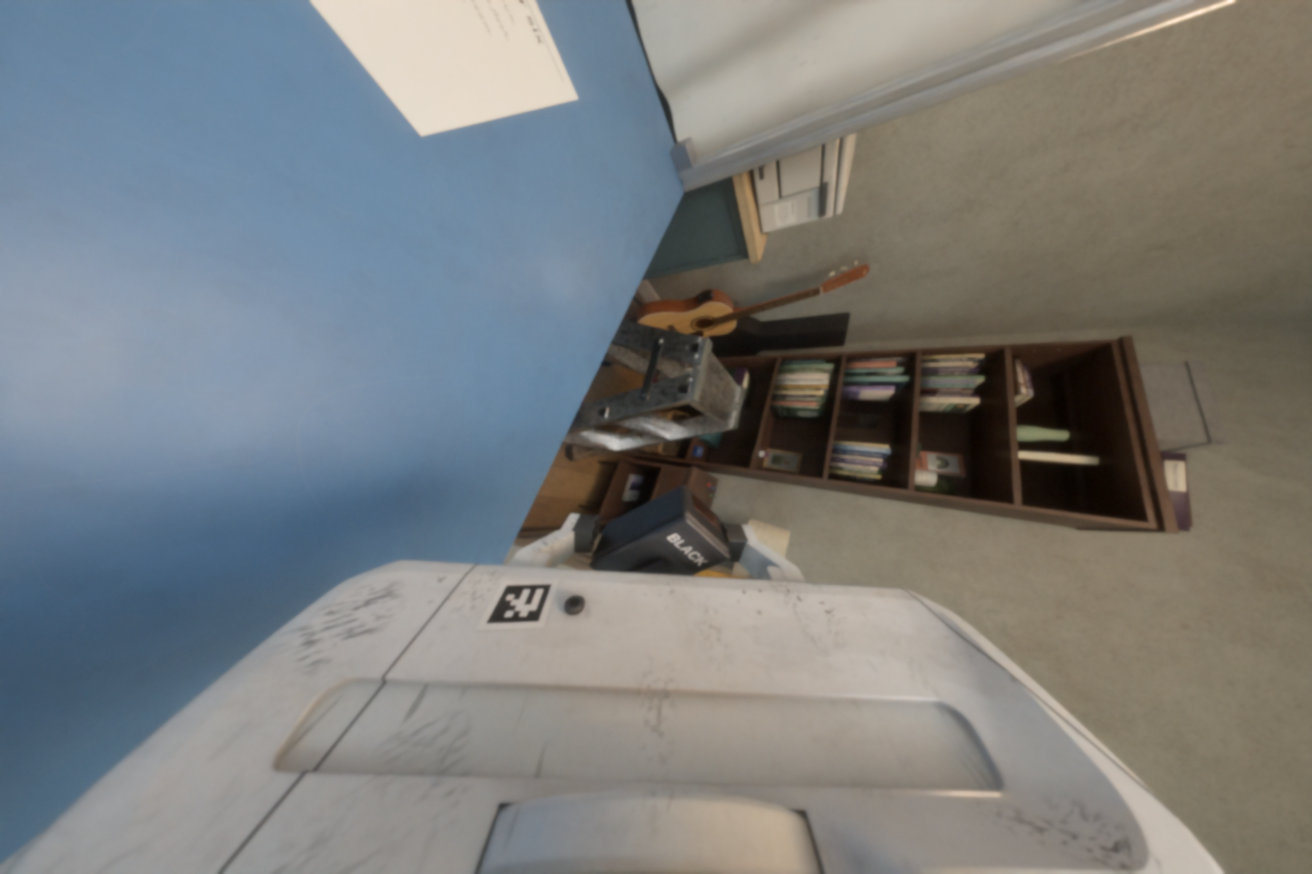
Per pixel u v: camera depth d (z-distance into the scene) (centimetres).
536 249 34.9
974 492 116.5
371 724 5.8
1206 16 55.1
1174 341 116.0
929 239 105.0
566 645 7.5
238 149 17.5
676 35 43.6
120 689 16.8
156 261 15.9
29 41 12.9
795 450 154.9
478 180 28.6
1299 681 77.5
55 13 13.2
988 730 6.4
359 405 23.7
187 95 16.0
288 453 20.9
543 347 37.7
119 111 14.6
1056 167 79.7
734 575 137.5
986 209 92.5
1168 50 59.3
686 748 5.9
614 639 7.7
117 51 14.4
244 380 18.9
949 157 82.1
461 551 32.5
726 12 40.6
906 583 116.8
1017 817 5.1
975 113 73.0
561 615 8.3
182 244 16.5
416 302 25.9
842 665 7.6
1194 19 55.6
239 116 17.4
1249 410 100.8
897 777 5.7
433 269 26.6
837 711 6.7
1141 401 90.2
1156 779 79.5
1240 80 61.0
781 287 140.7
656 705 6.5
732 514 156.1
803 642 8.1
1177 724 81.7
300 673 6.4
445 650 7.1
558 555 12.8
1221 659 83.2
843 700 7.0
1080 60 62.5
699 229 80.8
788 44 43.2
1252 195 77.3
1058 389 119.8
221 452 18.5
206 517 18.4
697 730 6.2
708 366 74.7
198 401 17.6
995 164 81.6
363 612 7.8
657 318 133.0
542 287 36.3
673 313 129.6
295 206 19.6
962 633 8.6
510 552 76.6
